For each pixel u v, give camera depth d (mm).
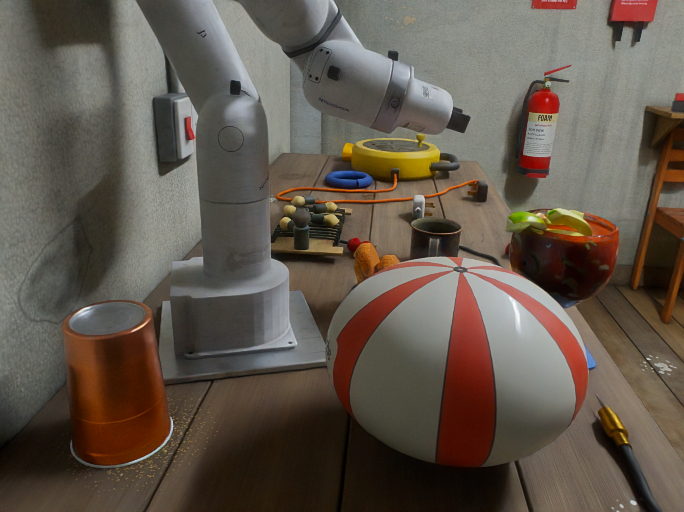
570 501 470
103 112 662
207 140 587
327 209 1072
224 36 680
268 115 1577
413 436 412
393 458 511
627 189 2871
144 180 785
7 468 488
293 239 985
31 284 544
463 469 500
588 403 597
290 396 593
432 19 2668
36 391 563
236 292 631
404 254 988
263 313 646
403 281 468
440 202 1312
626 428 561
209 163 596
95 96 642
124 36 704
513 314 429
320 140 2870
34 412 562
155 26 663
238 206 612
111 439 483
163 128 810
